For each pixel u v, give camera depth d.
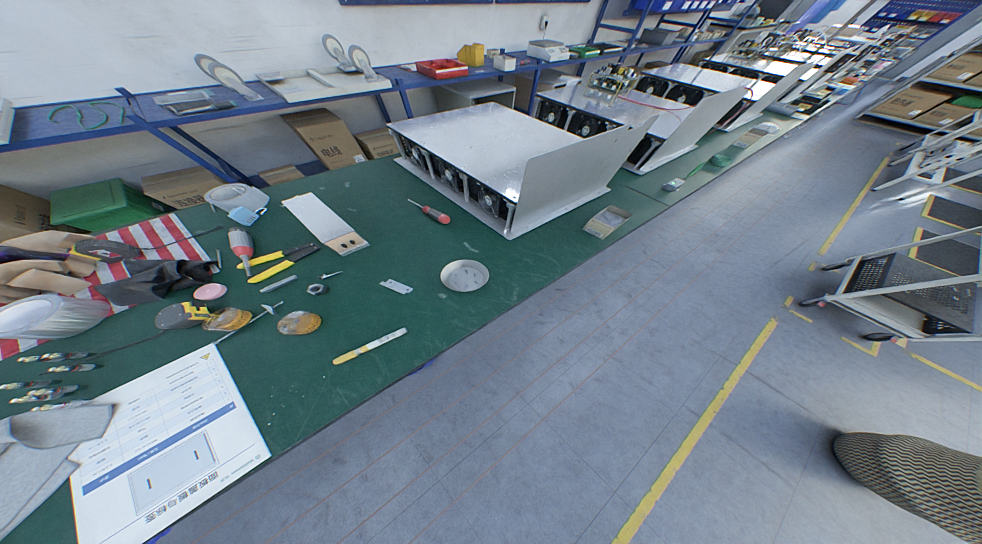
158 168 1.380
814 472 0.885
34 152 1.103
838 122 3.150
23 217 1.042
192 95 1.060
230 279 0.426
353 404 0.318
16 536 0.237
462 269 0.454
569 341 1.147
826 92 1.340
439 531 0.750
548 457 0.875
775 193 2.029
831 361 1.148
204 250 0.462
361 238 0.470
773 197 1.991
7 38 0.871
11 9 0.836
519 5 1.734
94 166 1.239
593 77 2.824
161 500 0.255
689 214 1.796
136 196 1.255
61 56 0.954
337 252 0.459
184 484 0.263
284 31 1.221
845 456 0.868
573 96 0.762
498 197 0.469
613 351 1.128
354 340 0.370
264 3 1.118
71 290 0.395
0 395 0.306
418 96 1.868
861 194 2.084
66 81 1.003
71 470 0.264
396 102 1.813
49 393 0.288
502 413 0.952
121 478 0.264
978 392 1.092
